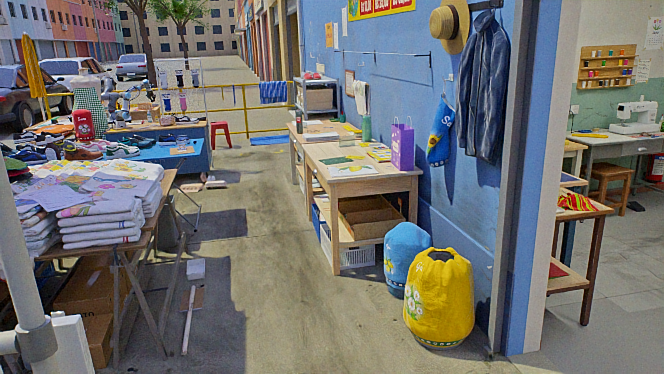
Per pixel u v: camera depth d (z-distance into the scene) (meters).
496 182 2.360
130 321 2.876
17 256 0.532
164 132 5.556
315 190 4.492
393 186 3.257
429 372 2.340
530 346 2.447
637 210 4.309
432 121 3.061
